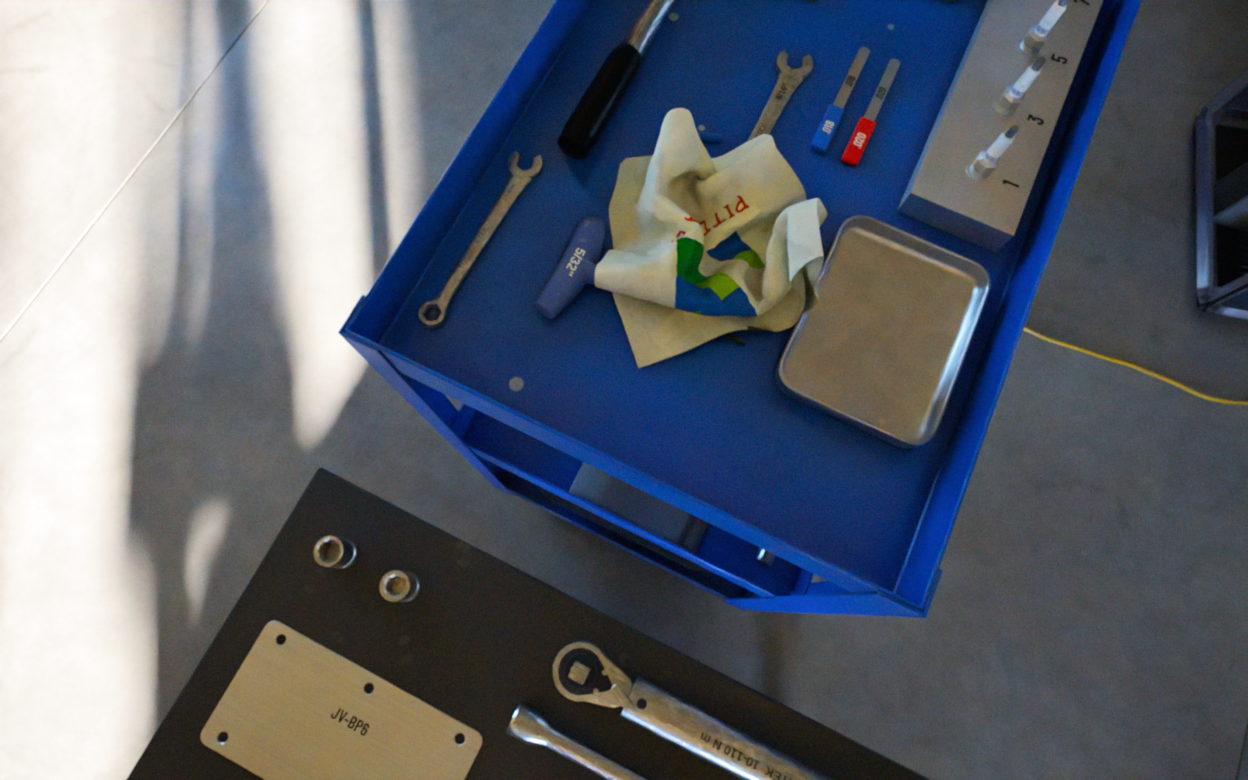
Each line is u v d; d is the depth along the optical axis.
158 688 1.263
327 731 0.422
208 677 0.431
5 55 1.632
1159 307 1.480
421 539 0.455
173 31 1.655
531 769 0.419
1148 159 1.579
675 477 0.564
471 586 0.447
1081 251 1.515
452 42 1.652
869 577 0.544
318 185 1.545
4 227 1.511
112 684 1.264
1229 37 1.671
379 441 1.389
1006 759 1.241
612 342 0.595
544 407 0.579
